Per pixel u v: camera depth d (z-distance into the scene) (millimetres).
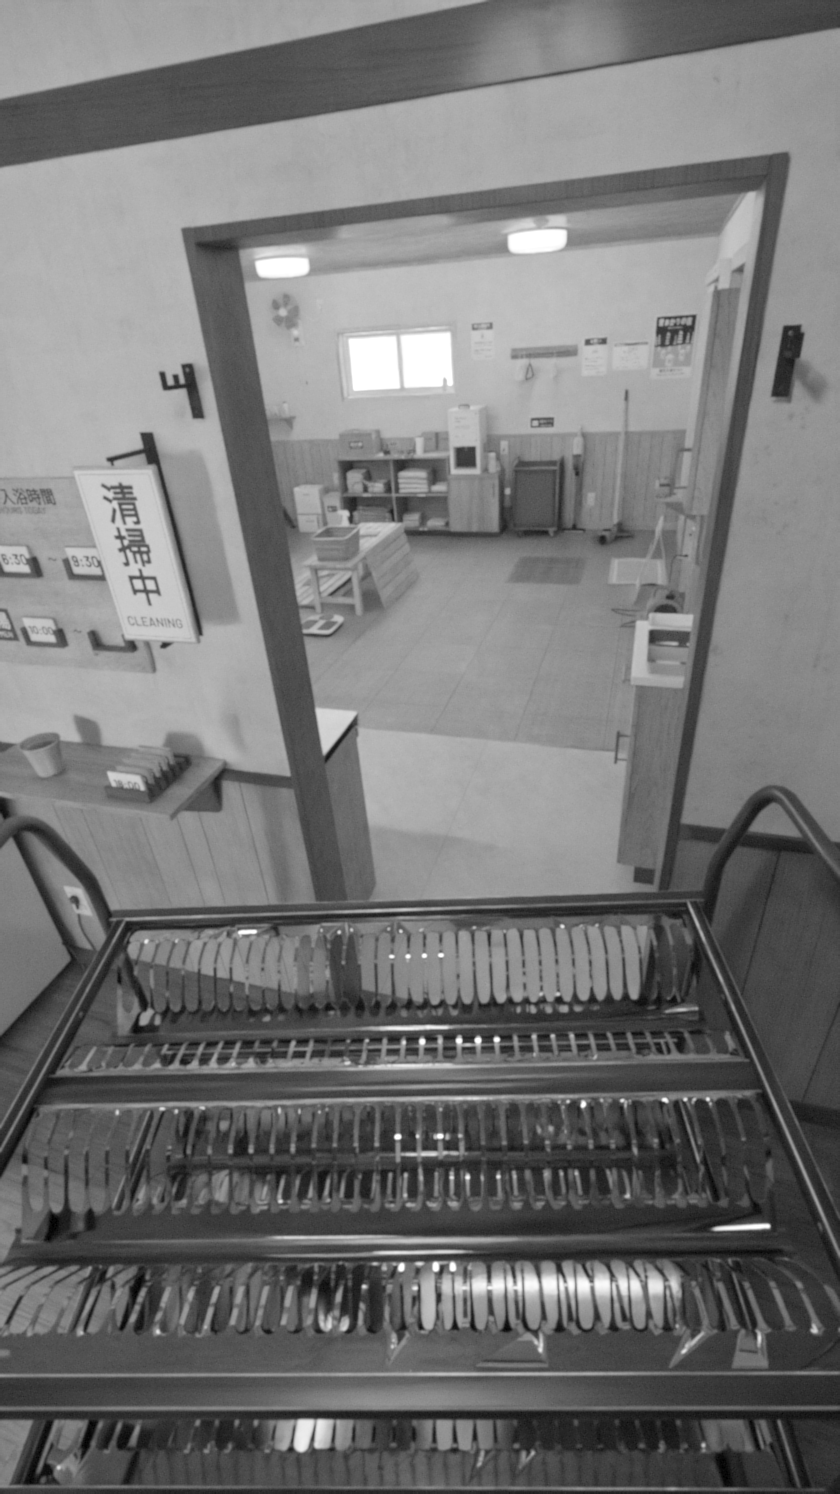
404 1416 720
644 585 5463
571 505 6986
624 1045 1535
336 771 2178
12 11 1025
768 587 1144
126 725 1744
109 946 1291
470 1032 1238
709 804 1388
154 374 1251
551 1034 1107
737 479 1075
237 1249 963
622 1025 1232
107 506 1279
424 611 5252
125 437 1332
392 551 5551
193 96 1011
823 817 1332
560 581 5672
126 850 2014
